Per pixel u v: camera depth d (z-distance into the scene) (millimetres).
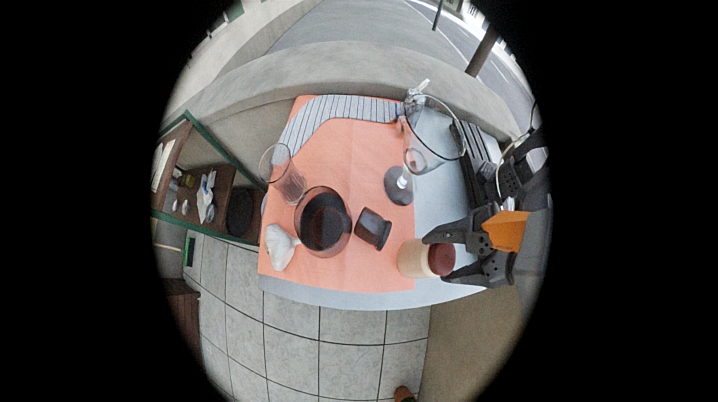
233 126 430
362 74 312
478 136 275
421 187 274
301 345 801
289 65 343
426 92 303
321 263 236
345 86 324
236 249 978
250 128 460
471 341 398
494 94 367
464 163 276
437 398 442
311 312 880
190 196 579
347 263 235
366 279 229
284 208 260
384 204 263
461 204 265
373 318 872
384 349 799
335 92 341
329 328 850
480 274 98
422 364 737
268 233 193
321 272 232
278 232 204
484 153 260
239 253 971
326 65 329
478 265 107
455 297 213
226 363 653
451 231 119
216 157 605
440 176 282
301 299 219
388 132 308
